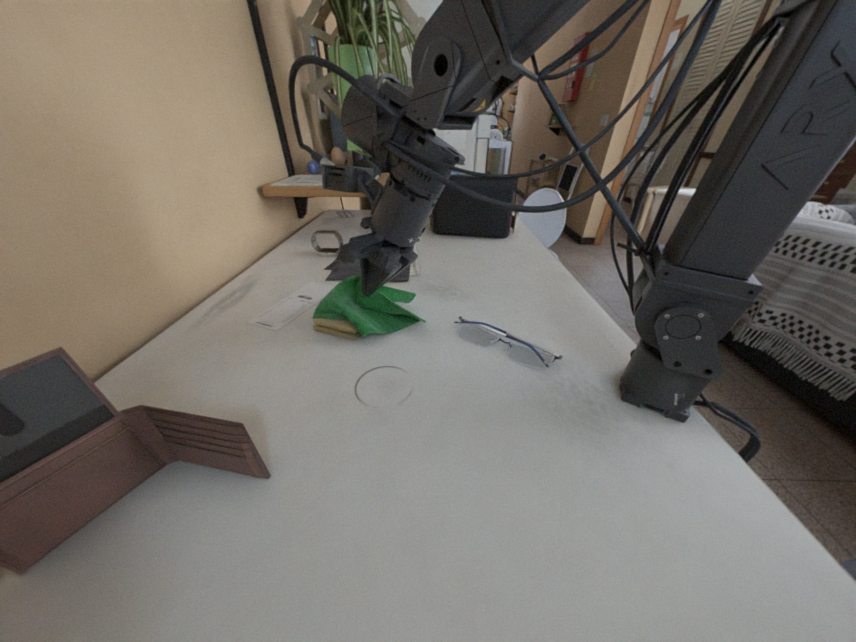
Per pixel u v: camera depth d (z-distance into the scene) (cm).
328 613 16.9
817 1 14.9
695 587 17.9
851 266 106.9
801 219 126.4
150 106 39.4
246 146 59.3
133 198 37.3
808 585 18.0
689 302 22.6
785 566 18.8
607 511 21.4
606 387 31.7
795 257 123.7
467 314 44.0
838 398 110.0
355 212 96.9
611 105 253.5
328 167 32.5
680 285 22.2
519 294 49.4
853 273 106.5
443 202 71.7
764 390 134.6
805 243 120.6
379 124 27.4
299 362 34.9
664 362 24.7
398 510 21.4
